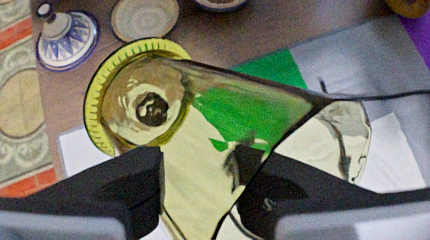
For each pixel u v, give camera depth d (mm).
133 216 103
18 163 1144
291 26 404
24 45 1304
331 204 59
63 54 376
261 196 104
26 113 1204
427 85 366
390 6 377
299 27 403
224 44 403
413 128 351
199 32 410
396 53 377
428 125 346
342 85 375
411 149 344
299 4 414
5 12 1379
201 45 405
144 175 104
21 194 1107
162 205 117
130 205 102
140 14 416
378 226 53
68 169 369
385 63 378
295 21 406
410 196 60
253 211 107
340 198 61
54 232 52
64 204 60
